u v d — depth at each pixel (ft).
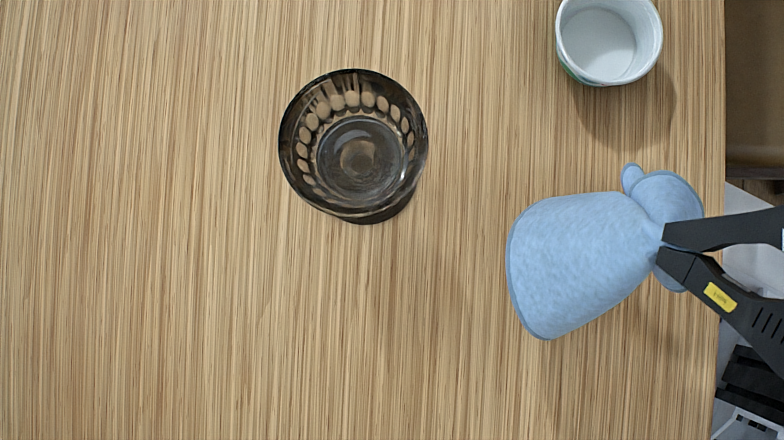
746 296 1.243
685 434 1.983
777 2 2.991
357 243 2.001
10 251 1.999
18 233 2.001
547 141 2.011
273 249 2.000
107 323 1.993
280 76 2.017
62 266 1.998
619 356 1.991
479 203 2.005
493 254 2.000
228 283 1.997
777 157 2.984
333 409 1.985
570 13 2.015
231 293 1.996
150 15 2.023
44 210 2.004
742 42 2.984
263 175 2.007
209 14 2.023
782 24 2.987
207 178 2.007
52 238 2.001
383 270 1.999
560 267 1.589
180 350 1.990
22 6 2.025
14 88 2.016
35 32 2.022
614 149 2.010
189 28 2.022
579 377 1.989
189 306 1.995
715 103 2.016
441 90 2.016
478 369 1.989
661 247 1.320
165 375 1.988
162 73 2.017
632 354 1.991
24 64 2.018
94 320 1.993
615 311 1.995
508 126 2.012
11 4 2.025
